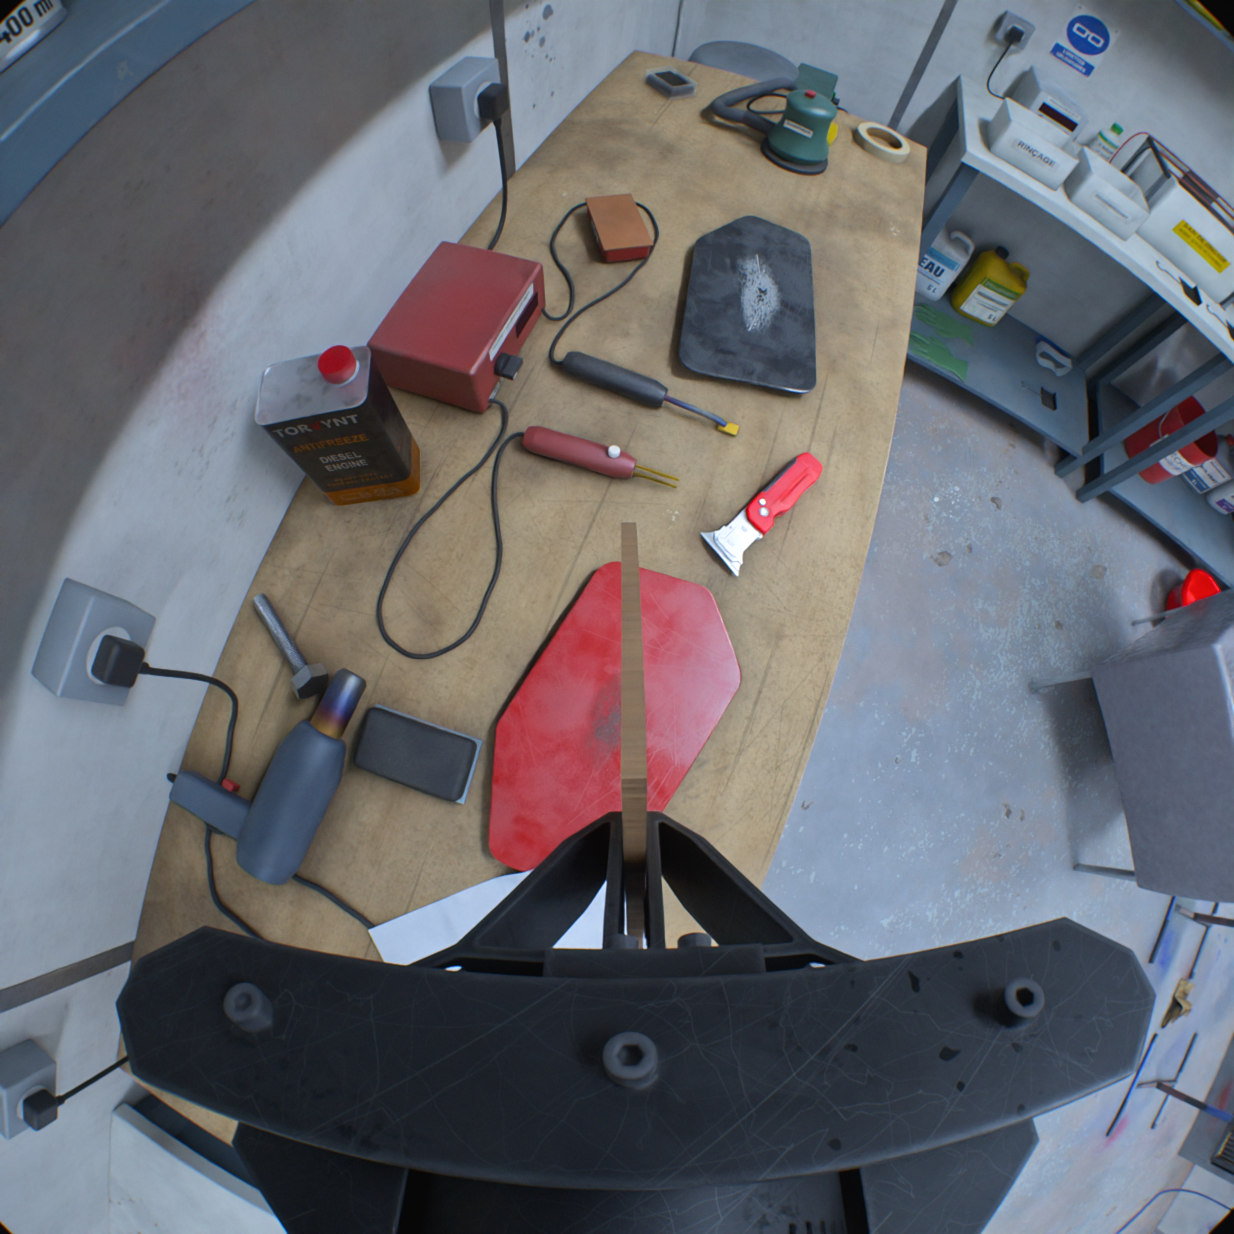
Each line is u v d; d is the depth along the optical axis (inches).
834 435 26.41
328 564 23.92
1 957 11.30
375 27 13.24
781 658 24.08
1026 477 67.24
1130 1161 45.58
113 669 13.55
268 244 15.79
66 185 7.54
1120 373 61.34
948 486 65.90
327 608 23.53
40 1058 11.59
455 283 23.14
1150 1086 48.20
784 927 3.37
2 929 11.50
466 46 18.27
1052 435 61.85
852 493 25.82
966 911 55.47
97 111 2.96
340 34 12.21
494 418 25.65
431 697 23.05
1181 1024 51.36
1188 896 37.24
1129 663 44.00
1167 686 39.34
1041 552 65.04
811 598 24.67
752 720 23.50
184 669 20.67
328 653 23.16
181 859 20.85
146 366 13.38
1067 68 30.45
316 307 20.18
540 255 27.87
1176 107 25.82
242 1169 20.44
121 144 8.29
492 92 18.89
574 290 27.41
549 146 30.11
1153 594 65.32
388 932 20.76
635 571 5.23
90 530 13.60
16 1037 11.41
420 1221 1.97
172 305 13.22
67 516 12.48
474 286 23.14
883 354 27.72
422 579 23.99
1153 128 29.96
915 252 29.86
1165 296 34.21
